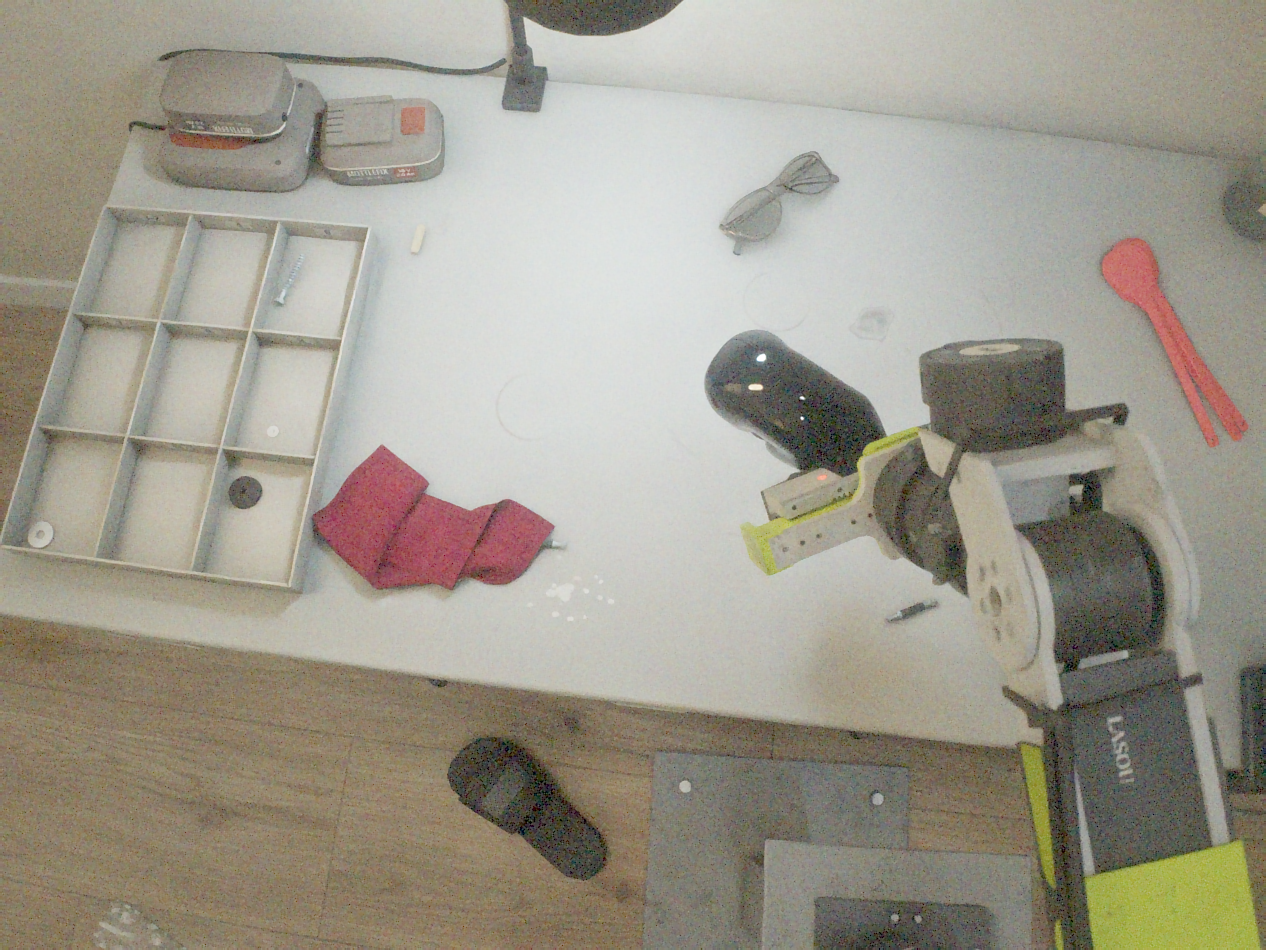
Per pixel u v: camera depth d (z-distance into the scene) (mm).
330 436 861
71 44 1036
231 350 900
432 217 940
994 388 400
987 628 390
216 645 827
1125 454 384
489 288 916
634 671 811
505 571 826
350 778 1501
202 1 954
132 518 855
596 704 1527
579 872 1433
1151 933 340
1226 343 886
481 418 878
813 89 980
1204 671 800
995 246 919
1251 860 1433
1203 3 792
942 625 817
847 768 1478
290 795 1495
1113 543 356
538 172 952
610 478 860
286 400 884
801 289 909
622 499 854
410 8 937
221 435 876
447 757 1508
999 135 956
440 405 883
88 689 1547
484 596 832
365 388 889
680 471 860
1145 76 888
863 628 817
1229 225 923
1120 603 351
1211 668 800
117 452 873
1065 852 348
